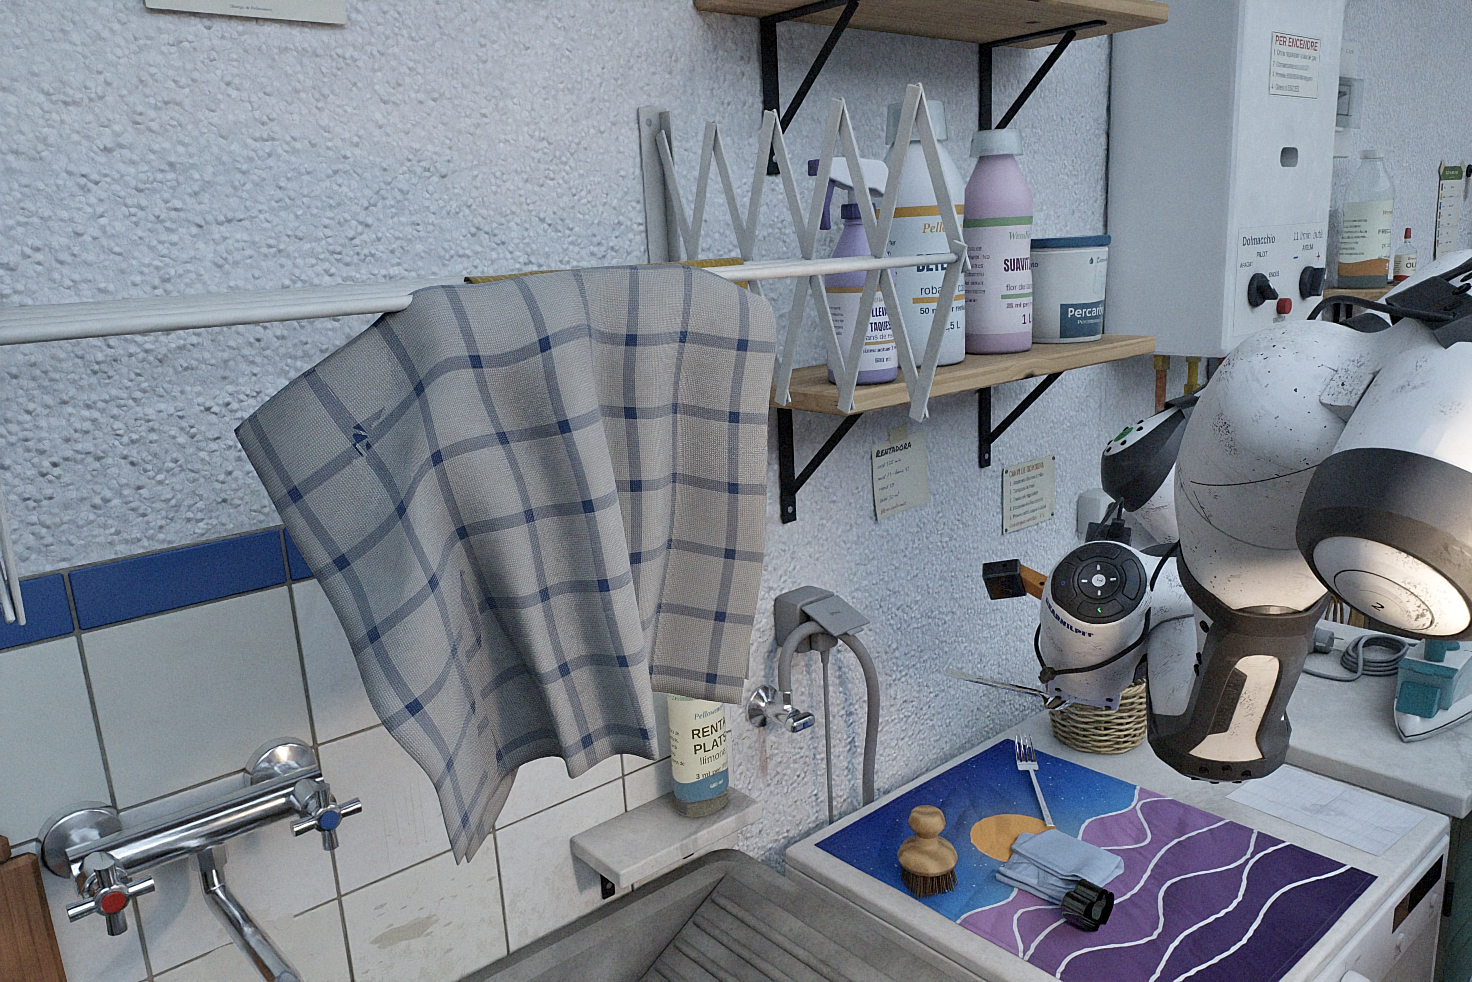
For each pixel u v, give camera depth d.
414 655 0.535
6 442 0.771
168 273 0.822
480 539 0.572
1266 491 0.587
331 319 0.907
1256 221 1.530
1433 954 1.387
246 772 0.902
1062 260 1.335
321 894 0.966
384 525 0.545
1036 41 1.392
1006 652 1.637
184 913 0.890
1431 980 1.400
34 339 0.446
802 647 1.282
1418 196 2.451
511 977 1.068
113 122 0.785
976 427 1.508
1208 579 0.679
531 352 0.568
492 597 0.589
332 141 0.887
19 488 0.781
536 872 1.116
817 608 1.266
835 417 1.321
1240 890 1.147
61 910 0.830
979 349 1.290
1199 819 1.285
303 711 0.931
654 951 1.179
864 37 1.258
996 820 1.306
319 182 0.885
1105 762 1.434
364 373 0.547
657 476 0.653
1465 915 1.481
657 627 0.707
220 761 0.891
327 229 0.894
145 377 0.823
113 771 0.840
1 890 0.779
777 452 1.266
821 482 1.322
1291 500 0.585
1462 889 1.467
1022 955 1.063
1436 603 0.462
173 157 0.813
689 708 1.125
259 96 0.847
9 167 0.749
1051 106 1.512
